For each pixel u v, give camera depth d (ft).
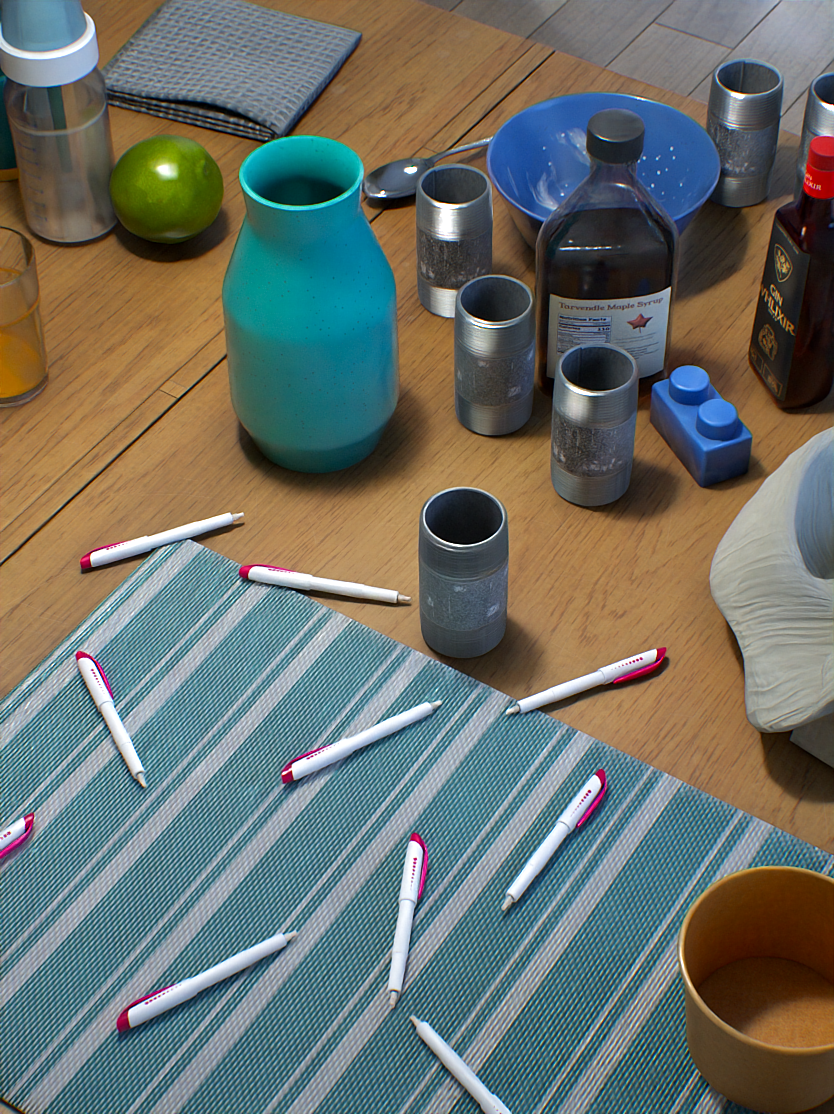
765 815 3.567
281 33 5.131
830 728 3.616
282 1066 3.246
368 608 3.902
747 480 4.120
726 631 3.852
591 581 3.941
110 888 3.476
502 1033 3.281
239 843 3.534
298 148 3.867
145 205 4.486
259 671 3.789
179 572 3.957
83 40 4.333
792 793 3.598
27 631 3.874
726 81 4.627
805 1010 3.267
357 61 5.130
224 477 4.145
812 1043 3.227
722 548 3.768
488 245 4.373
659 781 3.606
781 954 3.329
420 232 4.347
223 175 4.821
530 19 9.758
